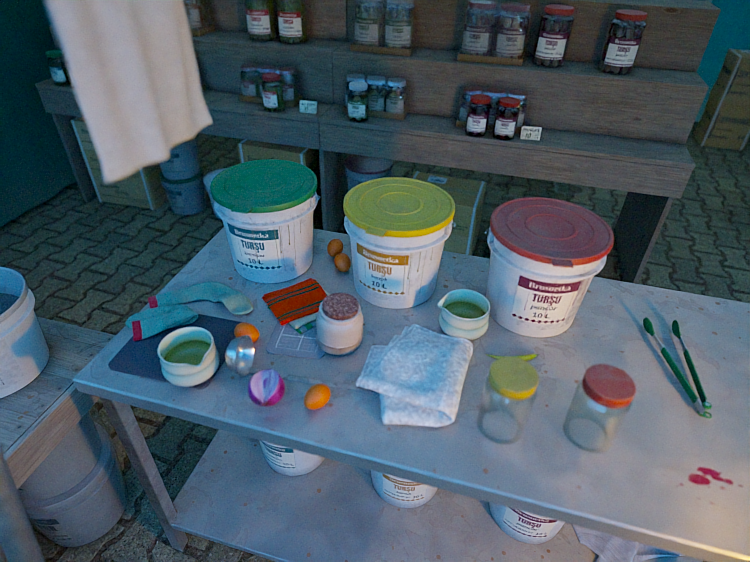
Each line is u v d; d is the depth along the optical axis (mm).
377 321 1190
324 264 1367
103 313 2382
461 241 2677
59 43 2813
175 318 1141
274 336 1139
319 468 1565
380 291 1194
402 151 2394
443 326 1136
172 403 990
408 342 1104
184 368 972
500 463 899
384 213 1124
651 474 887
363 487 1518
